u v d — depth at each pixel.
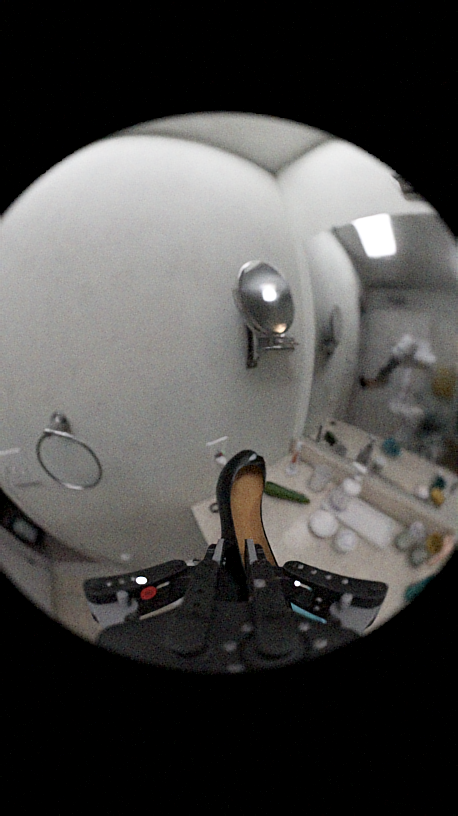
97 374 0.213
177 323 0.265
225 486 0.157
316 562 0.169
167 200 0.134
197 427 0.355
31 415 0.139
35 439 0.148
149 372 0.266
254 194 0.196
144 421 0.285
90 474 0.237
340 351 0.363
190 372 0.309
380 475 0.253
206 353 0.314
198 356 0.307
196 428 0.355
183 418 0.330
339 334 0.350
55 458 0.181
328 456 0.457
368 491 0.276
